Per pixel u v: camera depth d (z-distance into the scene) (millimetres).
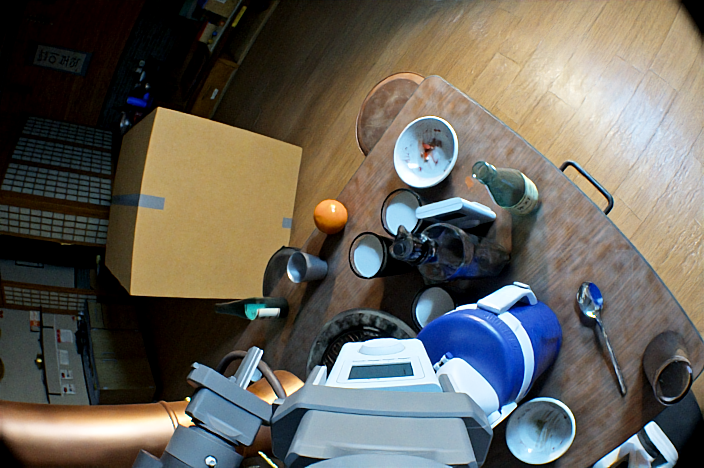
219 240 1845
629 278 431
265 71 2656
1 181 2401
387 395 184
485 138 638
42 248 4130
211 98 3089
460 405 171
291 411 172
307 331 911
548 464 458
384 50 1818
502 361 321
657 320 384
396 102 1142
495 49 1367
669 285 821
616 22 960
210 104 3127
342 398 180
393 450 137
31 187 2698
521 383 326
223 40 2707
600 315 458
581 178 1099
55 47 3003
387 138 802
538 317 427
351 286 826
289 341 956
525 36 1265
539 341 377
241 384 407
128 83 4029
